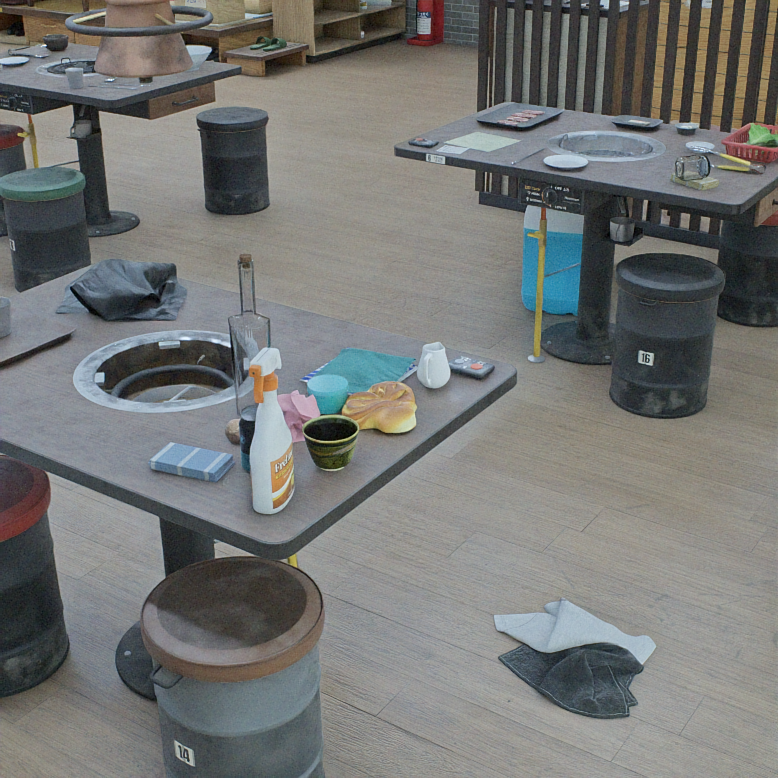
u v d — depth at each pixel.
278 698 2.161
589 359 4.212
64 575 3.082
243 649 2.101
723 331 4.449
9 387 2.415
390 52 9.347
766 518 3.299
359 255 5.210
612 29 5.147
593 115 4.429
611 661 2.678
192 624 2.159
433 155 3.967
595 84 5.318
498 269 5.045
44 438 2.221
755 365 4.183
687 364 3.756
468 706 2.628
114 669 2.747
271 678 2.133
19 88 4.986
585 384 4.058
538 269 4.087
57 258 4.748
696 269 3.750
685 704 2.626
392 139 6.966
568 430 3.766
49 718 2.599
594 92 5.319
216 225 5.593
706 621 2.890
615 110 5.358
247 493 2.041
